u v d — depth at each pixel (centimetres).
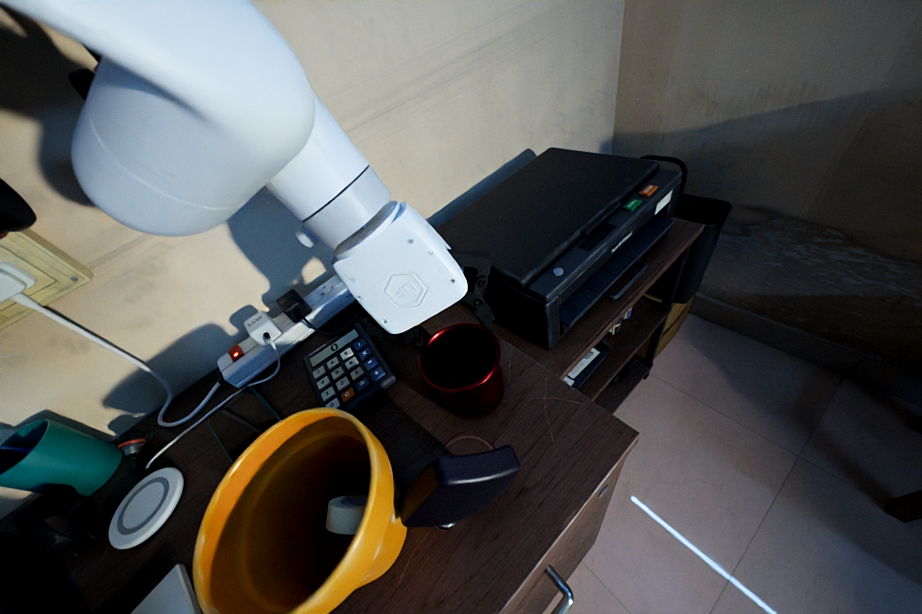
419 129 61.4
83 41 9.7
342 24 46.9
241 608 21.0
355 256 27.6
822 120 68.0
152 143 13.9
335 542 31.3
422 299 30.5
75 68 34.3
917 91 57.6
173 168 14.8
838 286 83.7
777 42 66.0
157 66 10.8
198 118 12.7
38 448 39.5
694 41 75.1
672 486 89.0
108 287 43.7
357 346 47.4
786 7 62.5
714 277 107.1
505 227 58.4
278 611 21.4
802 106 68.9
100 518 41.8
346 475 33.4
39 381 43.6
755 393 98.6
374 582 29.2
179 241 46.3
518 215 59.8
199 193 16.4
